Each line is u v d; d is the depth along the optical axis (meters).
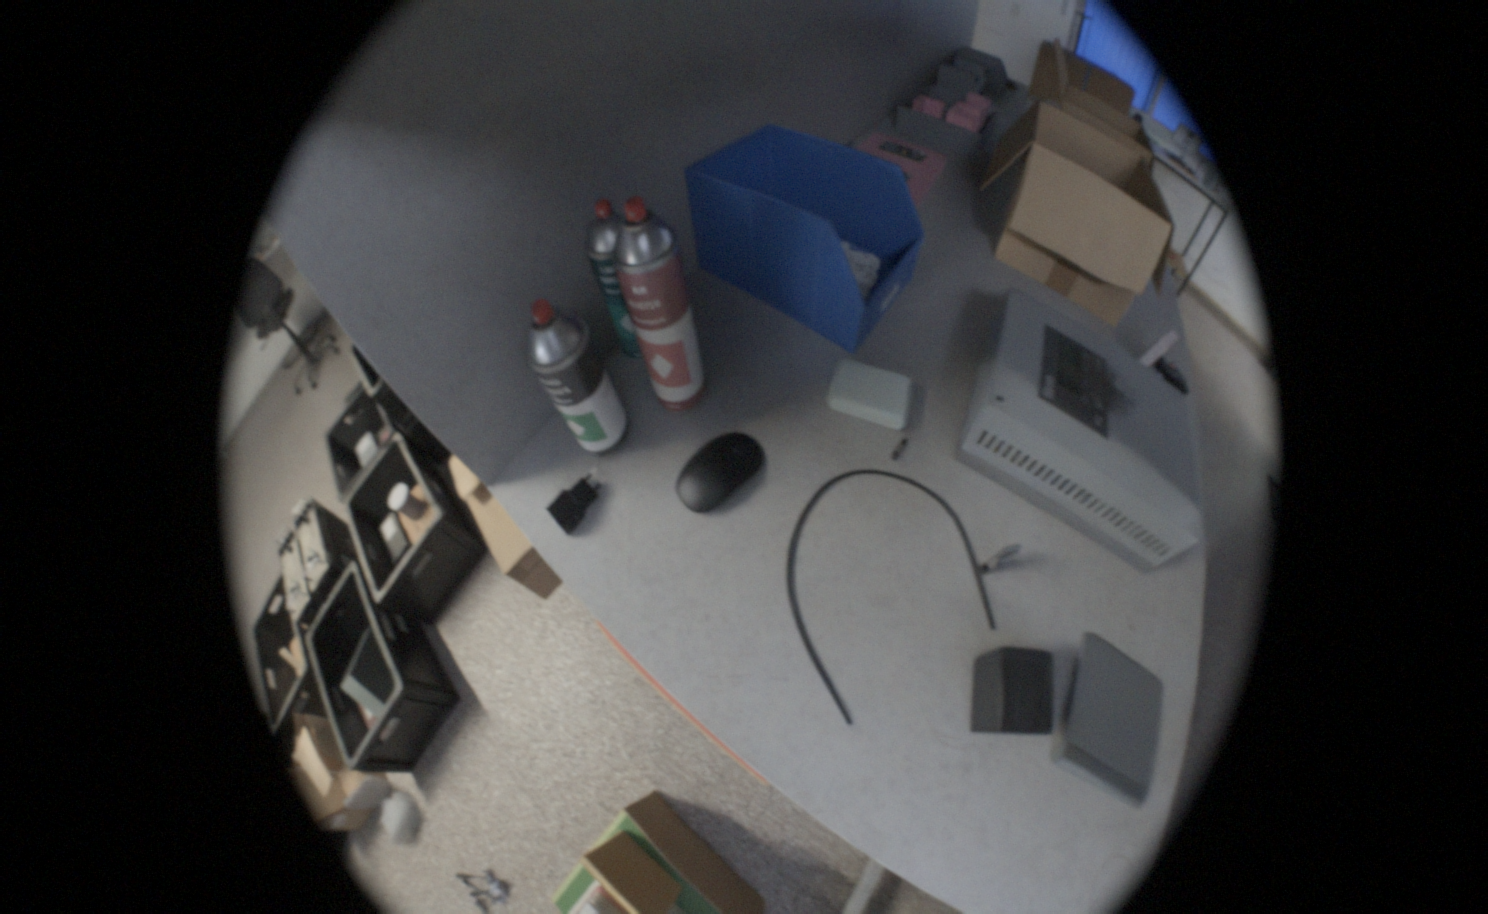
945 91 0.971
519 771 1.089
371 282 0.243
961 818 0.268
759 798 1.054
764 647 0.354
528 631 1.321
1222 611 1.071
